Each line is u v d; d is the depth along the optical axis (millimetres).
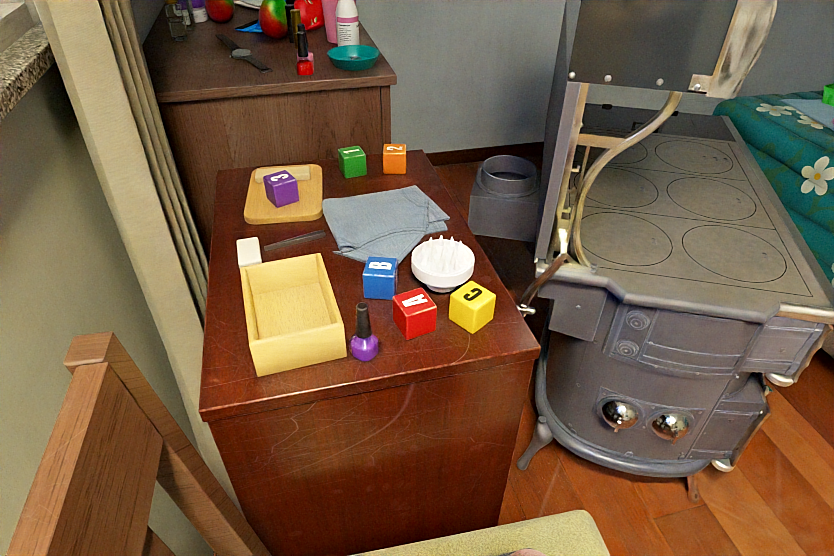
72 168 658
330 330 569
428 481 744
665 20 672
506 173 1286
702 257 964
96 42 536
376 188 900
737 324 878
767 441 1359
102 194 750
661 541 1156
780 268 941
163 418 423
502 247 2015
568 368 1126
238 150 984
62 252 596
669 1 658
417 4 2066
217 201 860
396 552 687
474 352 609
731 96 705
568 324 1016
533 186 1188
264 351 557
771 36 2552
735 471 1291
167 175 724
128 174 621
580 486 1257
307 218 814
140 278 738
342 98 974
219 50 1069
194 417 923
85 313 634
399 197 842
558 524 718
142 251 678
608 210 1086
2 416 437
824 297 880
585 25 695
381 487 723
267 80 931
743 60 676
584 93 749
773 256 970
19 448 454
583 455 1172
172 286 723
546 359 1362
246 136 972
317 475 667
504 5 2151
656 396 1022
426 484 748
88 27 526
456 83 2304
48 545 258
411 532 826
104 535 305
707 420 1049
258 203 834
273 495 670
